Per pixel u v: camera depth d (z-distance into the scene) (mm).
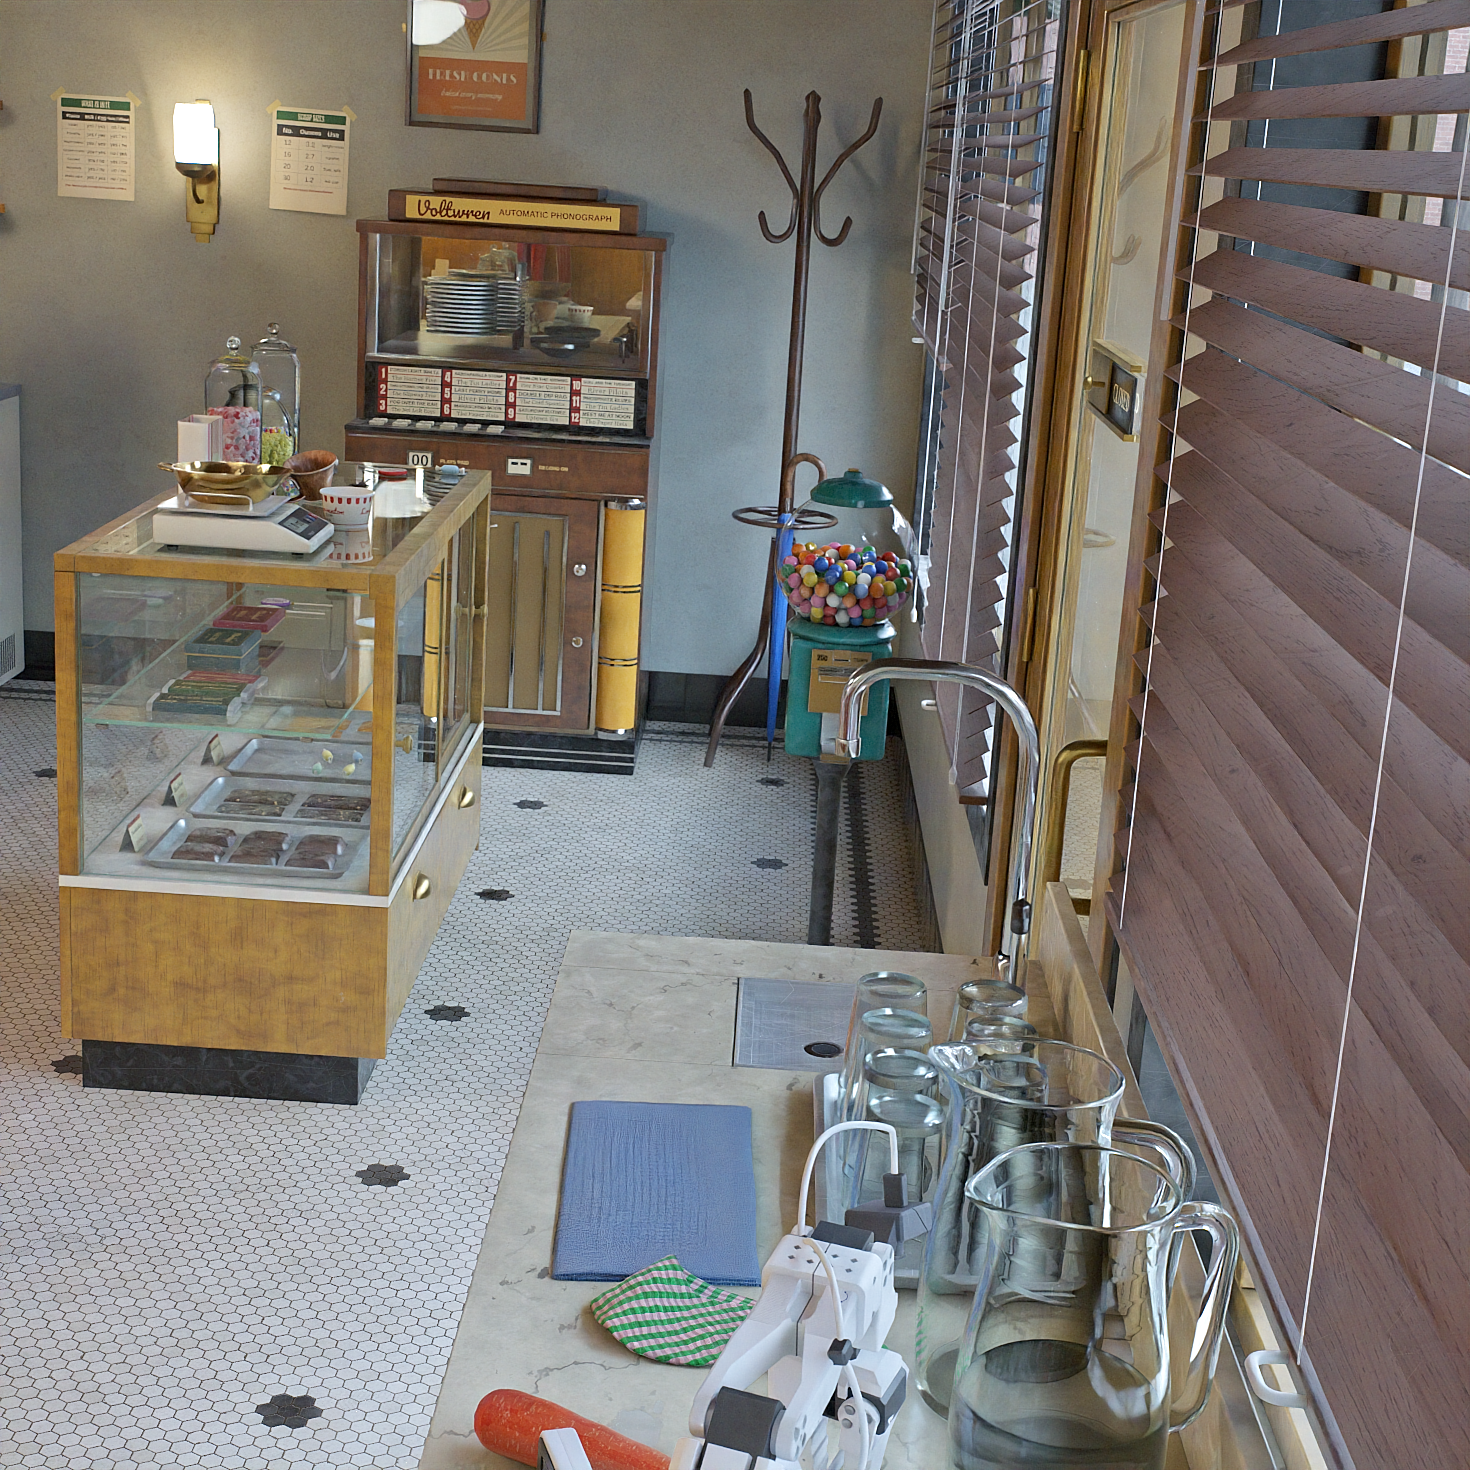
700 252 6371
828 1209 1713
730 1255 1656
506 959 4736
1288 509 1539
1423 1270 1140
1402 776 1219
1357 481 1366
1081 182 3161
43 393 6517
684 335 6430
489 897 5106
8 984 4439
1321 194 1981
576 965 2223
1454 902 1144
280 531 3827
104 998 3935
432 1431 1421
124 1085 3997
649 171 6319
